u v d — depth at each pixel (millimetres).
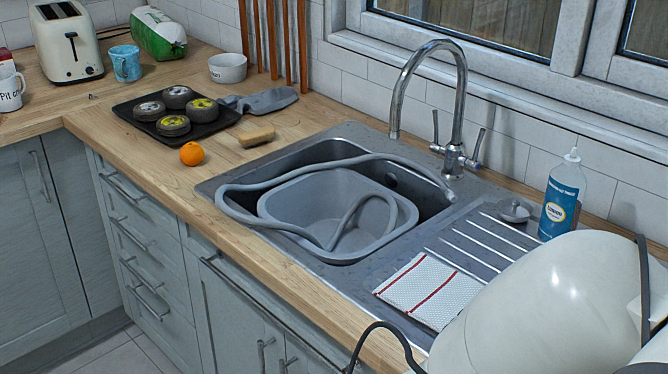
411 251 1245
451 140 1425
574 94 1334
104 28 2377
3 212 1801
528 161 1411
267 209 1466
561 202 1192
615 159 1255
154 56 2063
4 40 2153
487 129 1462
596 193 1314
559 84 1351
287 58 1865
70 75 1906
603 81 1308
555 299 356
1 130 1679
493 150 1472
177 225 1538
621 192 1272
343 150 1640
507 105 1384
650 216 1245
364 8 1714
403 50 1629
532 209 1325
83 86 1923
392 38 1657
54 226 1919
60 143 1829
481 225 1317
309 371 1305
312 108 1787
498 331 392
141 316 2083
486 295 420
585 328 345
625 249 369
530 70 1390
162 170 1502
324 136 1639
